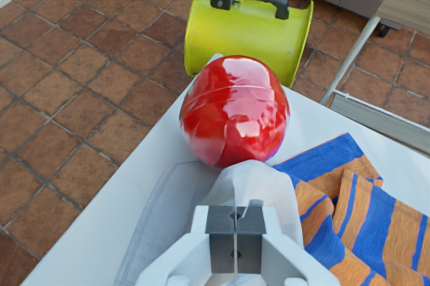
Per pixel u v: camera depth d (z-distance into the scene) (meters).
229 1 0.871
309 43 1.368
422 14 0.487
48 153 1.081
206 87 0.202
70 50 1.320
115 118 1.157
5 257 0.913
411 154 0.303
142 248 0.254
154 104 1.191
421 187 0.286
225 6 0.891
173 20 1.423
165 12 1.449
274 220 0.090
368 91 1.243
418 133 0.637
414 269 0.249
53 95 1.203
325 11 1.475
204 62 0.977
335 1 1.325
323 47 1.357
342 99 0.675
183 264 0.075
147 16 1.433
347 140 0.307
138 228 0.262
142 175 0.287
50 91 1.212
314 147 0.303
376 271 0.237
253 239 0.085
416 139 0.629
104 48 1.329
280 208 0.242
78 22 1.405
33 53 1.308
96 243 0.257
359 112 0.659
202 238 0.083
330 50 1.349
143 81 1.245
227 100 0.192
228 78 0.198
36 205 0.990
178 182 0.280
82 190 1.018
